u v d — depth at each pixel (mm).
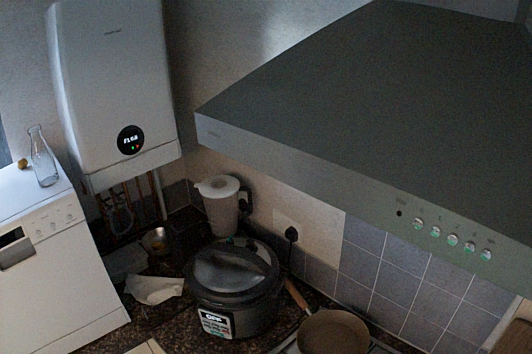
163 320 1175
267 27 993
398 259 936
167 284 1325
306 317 1172
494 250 249
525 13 411
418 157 320
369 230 986
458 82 330
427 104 341
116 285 1331
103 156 1107
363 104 386
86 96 990
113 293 1063
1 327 758
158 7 1051
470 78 323
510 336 620
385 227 347
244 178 1397
